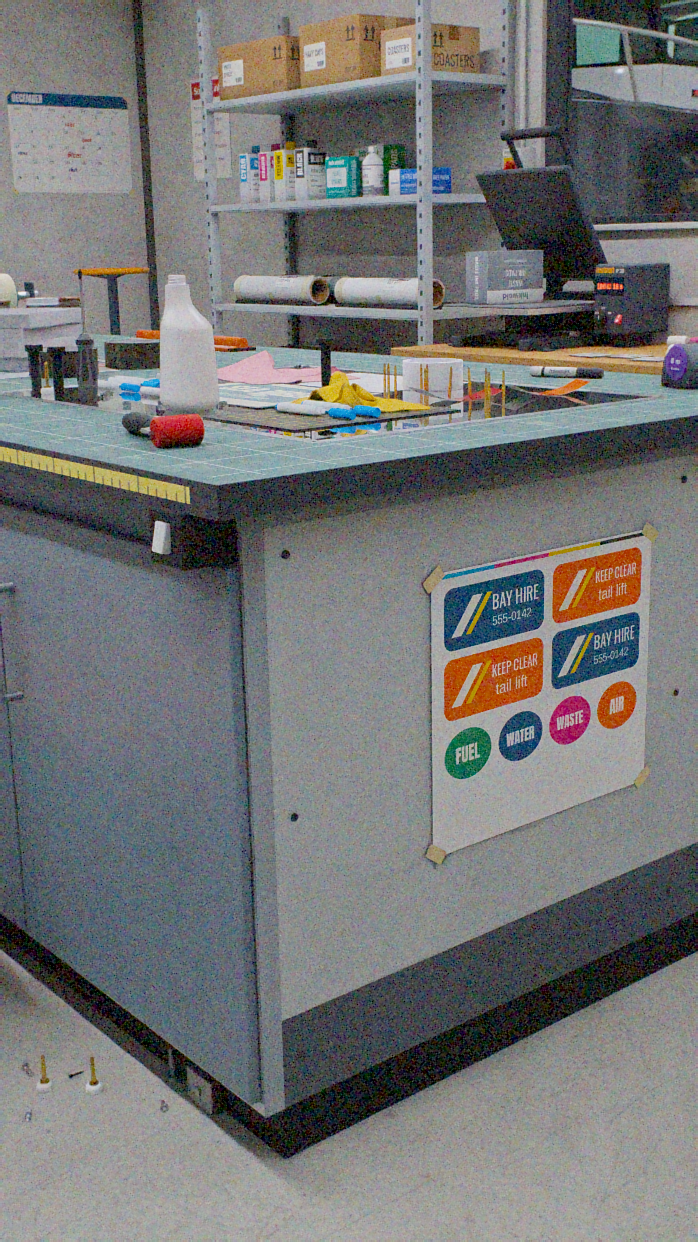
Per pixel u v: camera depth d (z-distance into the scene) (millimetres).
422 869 1857
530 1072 2020
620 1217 1721
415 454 1661
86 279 6627
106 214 6630
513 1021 2080
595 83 10316
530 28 4766
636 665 2054
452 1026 1950
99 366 2946
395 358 2985
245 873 1672
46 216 6446
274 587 1618
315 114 5702
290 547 1621
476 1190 1775
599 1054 2061
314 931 1756
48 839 2073
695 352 2271
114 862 1920
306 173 5326
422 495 1731
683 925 2308
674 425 1928
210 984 1772
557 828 2015
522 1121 1910
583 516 1926
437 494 1747
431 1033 1925
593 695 2006
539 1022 2119
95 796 1929
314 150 5331
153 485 1577
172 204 6610
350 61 4943
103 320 6721
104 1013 2191
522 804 1954
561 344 4418
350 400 2031
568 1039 2101
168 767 1758
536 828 1986
